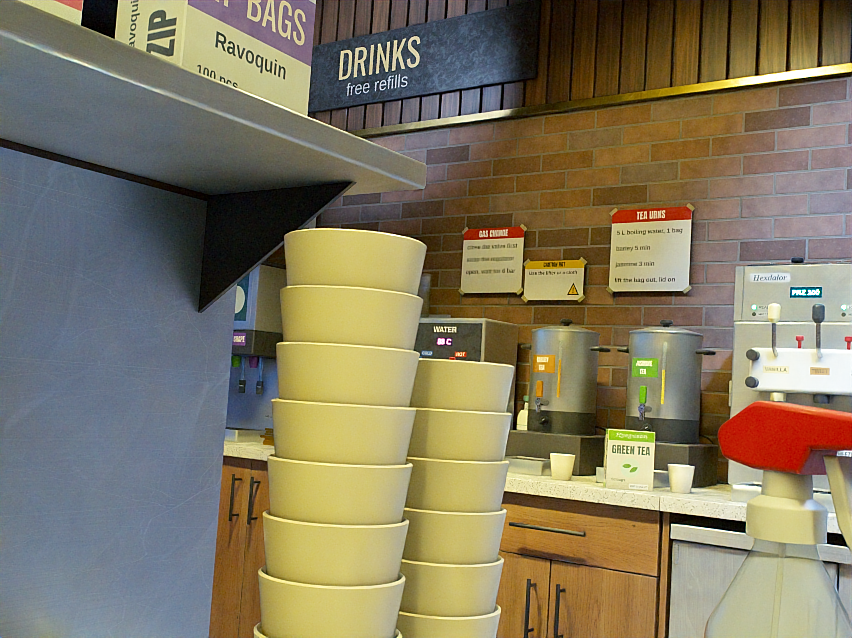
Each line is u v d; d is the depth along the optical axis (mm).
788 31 3301
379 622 478
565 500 2783
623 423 3501
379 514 480
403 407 491
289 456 483
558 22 3812
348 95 4379
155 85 532
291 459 482
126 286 757
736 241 3334
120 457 753
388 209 4229
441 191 4075
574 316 3659
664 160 3516
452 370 556
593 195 3666
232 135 619
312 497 472
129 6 659
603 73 3674
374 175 707
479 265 3898
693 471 2740
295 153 656
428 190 4115
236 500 3535
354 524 473
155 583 781
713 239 3381
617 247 3560
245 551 3483
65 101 566
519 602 2834
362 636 472
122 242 753
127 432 758
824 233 3170
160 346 784
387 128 4244
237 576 3493
